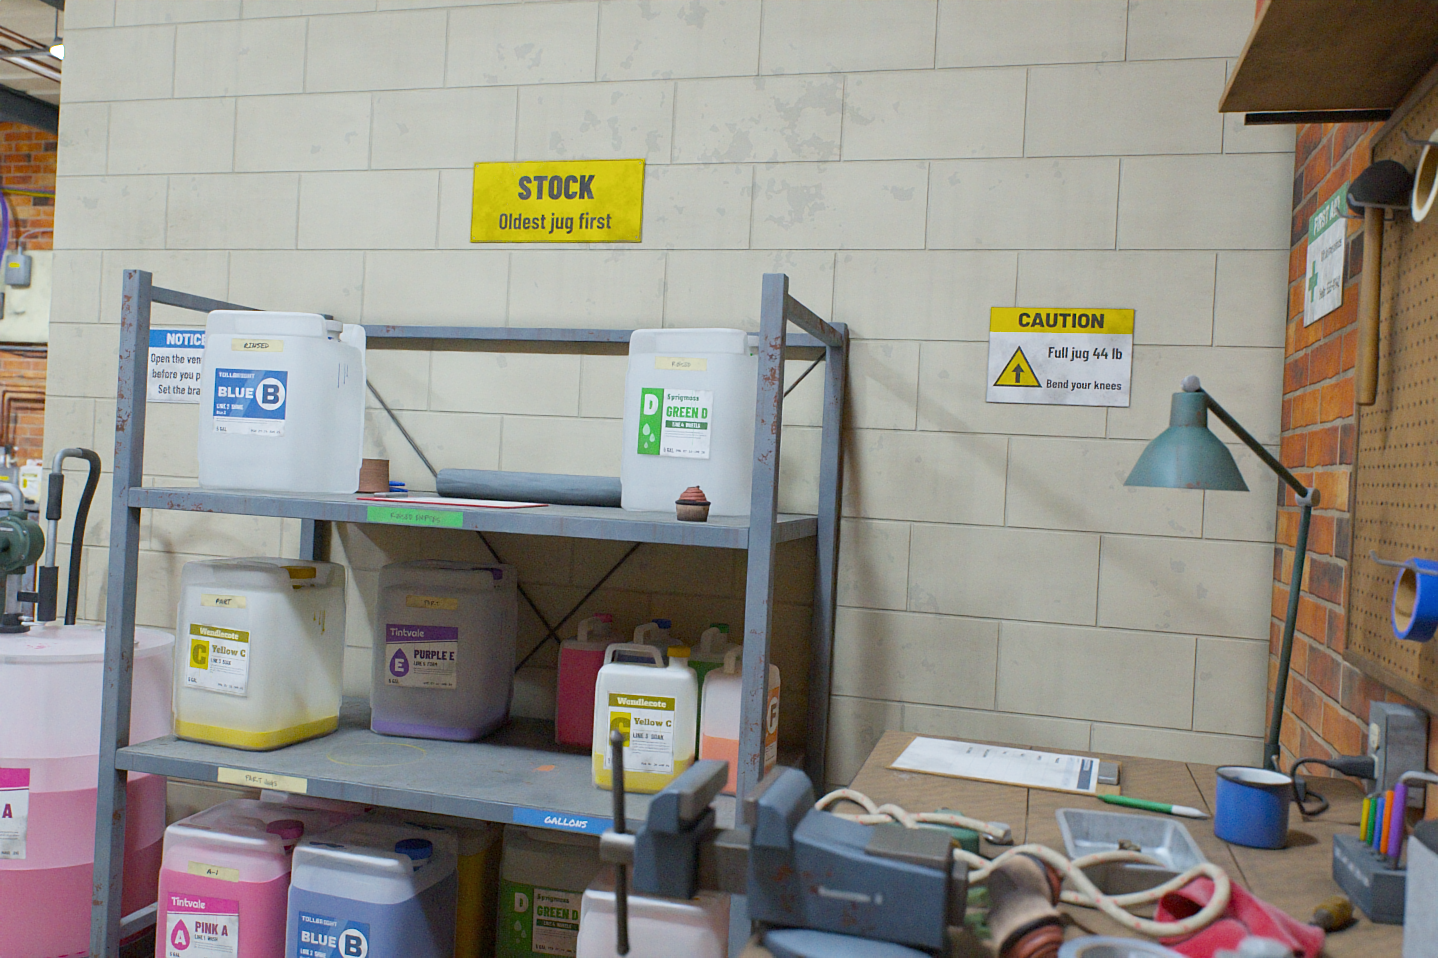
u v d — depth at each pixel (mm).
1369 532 1684
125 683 2445
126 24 3283
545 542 2937
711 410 2360
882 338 2723
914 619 2696
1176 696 2548
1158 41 2572
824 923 1033
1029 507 2633
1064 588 2611
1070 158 2618
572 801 2221
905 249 2711
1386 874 1195
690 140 2849
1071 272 2615
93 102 3309
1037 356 2628
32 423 8373
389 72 3066
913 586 2698
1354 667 1827
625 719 2286
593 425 2907
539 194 2948
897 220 2717
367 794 2273
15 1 6235
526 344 2956
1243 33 2527
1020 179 2645
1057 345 2617
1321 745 2009
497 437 2974
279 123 3151
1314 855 1412
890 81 2724
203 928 2431
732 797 2303
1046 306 2628
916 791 1609
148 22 3264
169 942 2449
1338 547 1963
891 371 2716
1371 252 1595
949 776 1691
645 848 1084
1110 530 2587
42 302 8306
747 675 2079
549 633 2925
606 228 2900
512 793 2254
